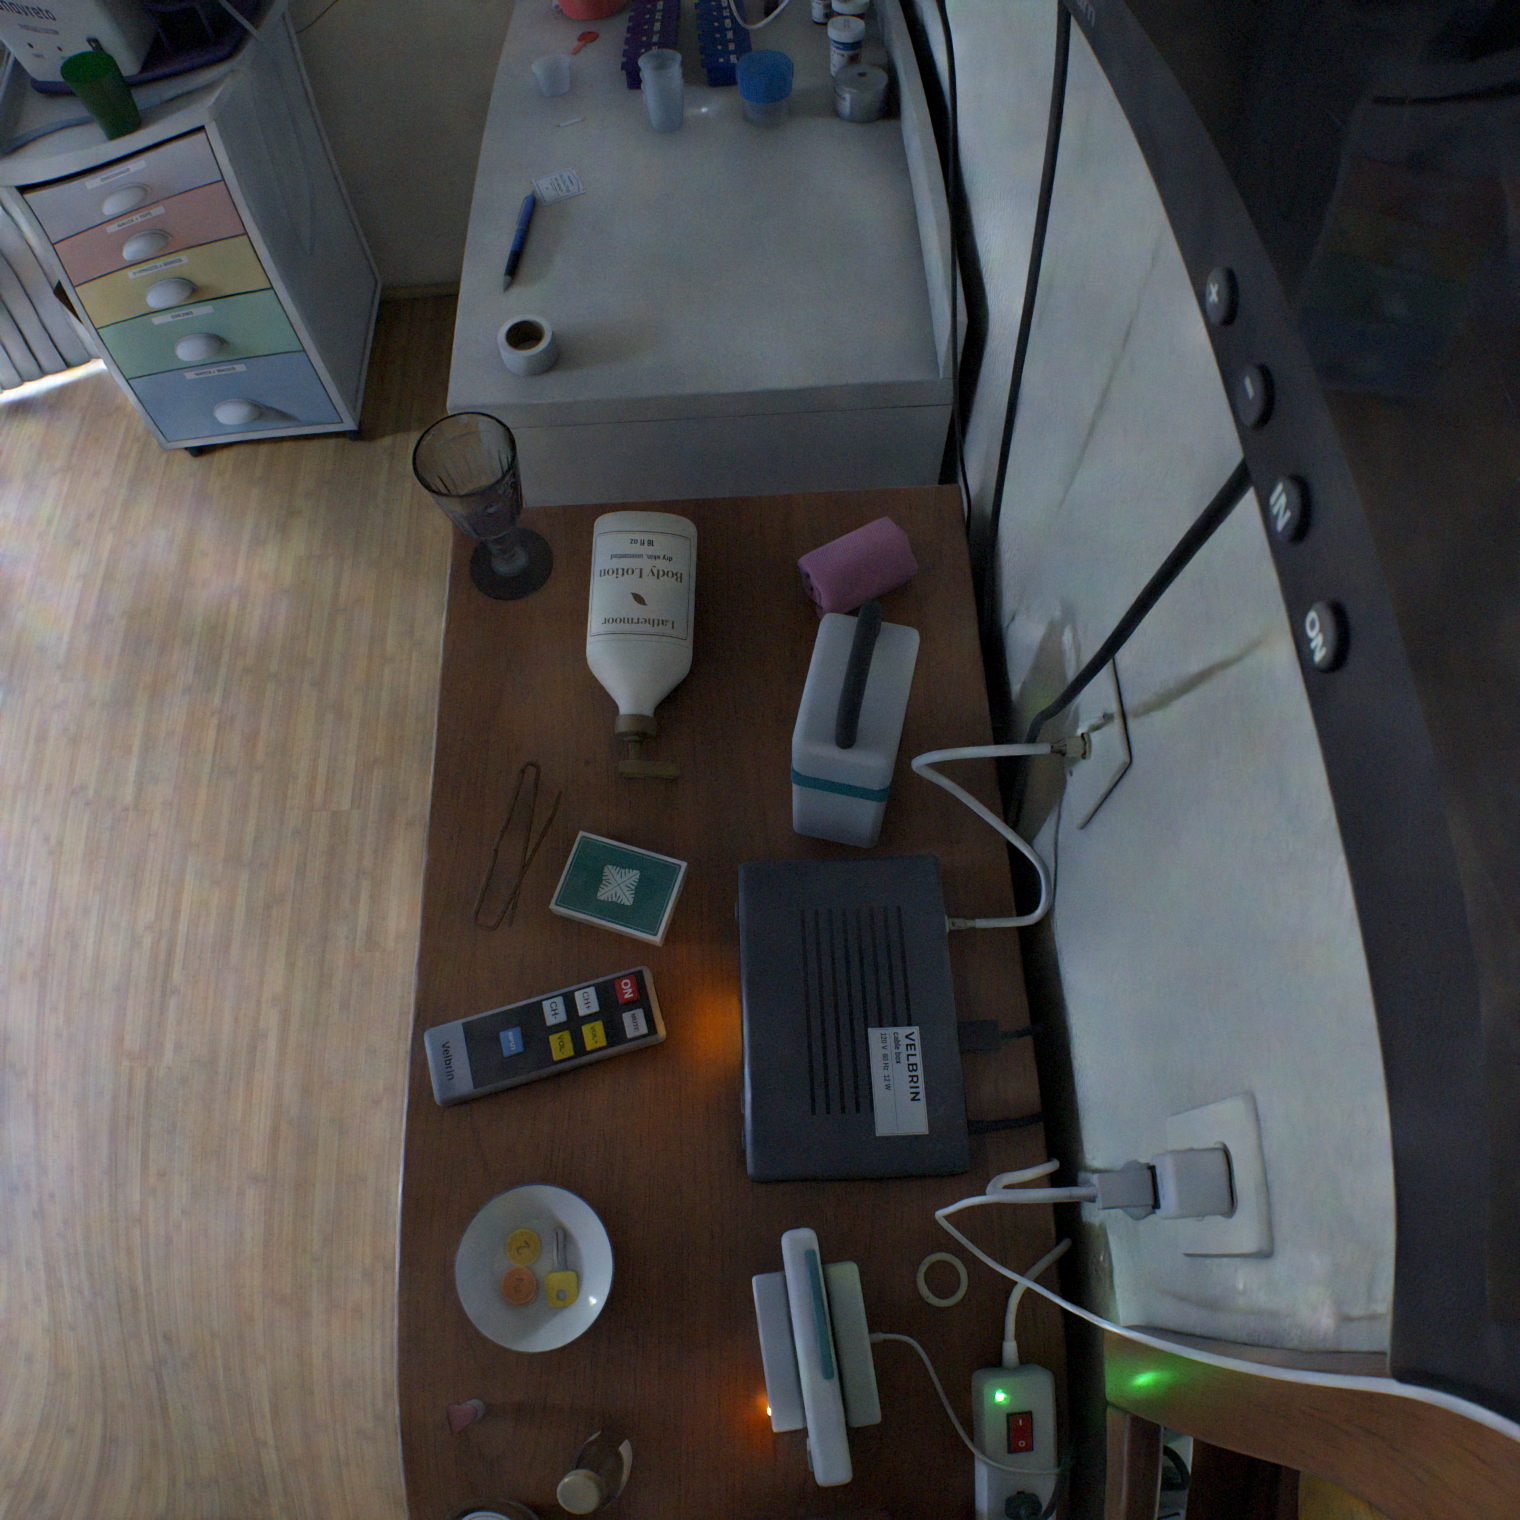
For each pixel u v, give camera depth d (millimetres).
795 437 1032
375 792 1818
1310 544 173
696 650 920
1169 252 499
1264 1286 437
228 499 2061
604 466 1061
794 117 1110
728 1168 763
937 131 1087
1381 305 138
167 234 1524
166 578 1999
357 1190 1580
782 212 1054
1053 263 705
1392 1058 151
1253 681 445
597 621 870
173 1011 1689
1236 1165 465
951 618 922
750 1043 754
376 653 1919
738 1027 799
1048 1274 728
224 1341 1492
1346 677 164
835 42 1085
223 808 1818
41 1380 1441
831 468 1076
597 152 1100
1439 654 136
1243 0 151
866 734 694
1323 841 391
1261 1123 450
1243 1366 283
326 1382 1472
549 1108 783
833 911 786
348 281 1982
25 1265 1516
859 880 794
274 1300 1519
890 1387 705
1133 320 561
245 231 1560
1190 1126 522
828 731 696
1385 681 152
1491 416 114
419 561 1988
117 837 1805
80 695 1913
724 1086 784
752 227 1047
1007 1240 738
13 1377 1444
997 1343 713
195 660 1929
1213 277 195
